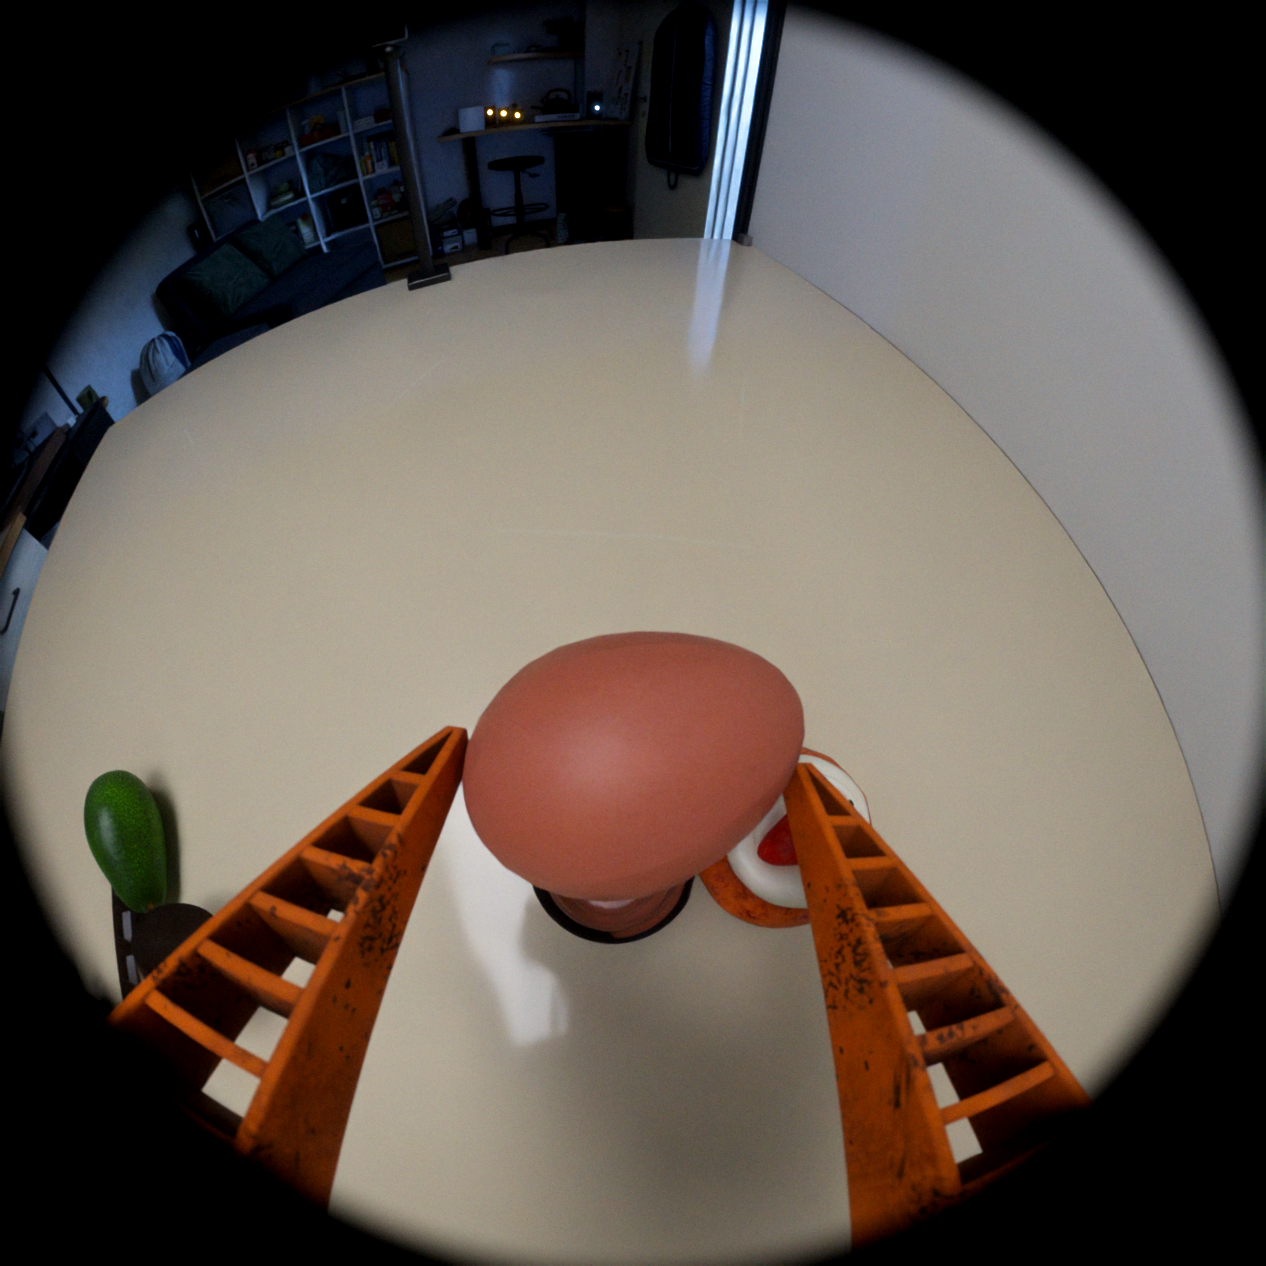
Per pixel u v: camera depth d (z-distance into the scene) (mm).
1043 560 301
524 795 76
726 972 175
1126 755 222
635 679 82
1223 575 164
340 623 245
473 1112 134
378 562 265
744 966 177
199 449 327
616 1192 115
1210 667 188
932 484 326
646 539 280
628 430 326
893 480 322
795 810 95
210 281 1199
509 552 272
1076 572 300
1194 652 204
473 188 1953
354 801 71
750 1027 162
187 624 238
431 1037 151
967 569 287
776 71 304
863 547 288
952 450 353
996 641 261
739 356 389
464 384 353
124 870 126
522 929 181
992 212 231
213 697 217
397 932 62
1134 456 223
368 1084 133
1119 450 236
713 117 1134
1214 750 183
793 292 490
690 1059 155
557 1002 166
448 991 164
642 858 75
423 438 319
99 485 315
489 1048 152
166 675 220
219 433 337
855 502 307
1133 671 256
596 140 1819
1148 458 210
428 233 2162
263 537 273
